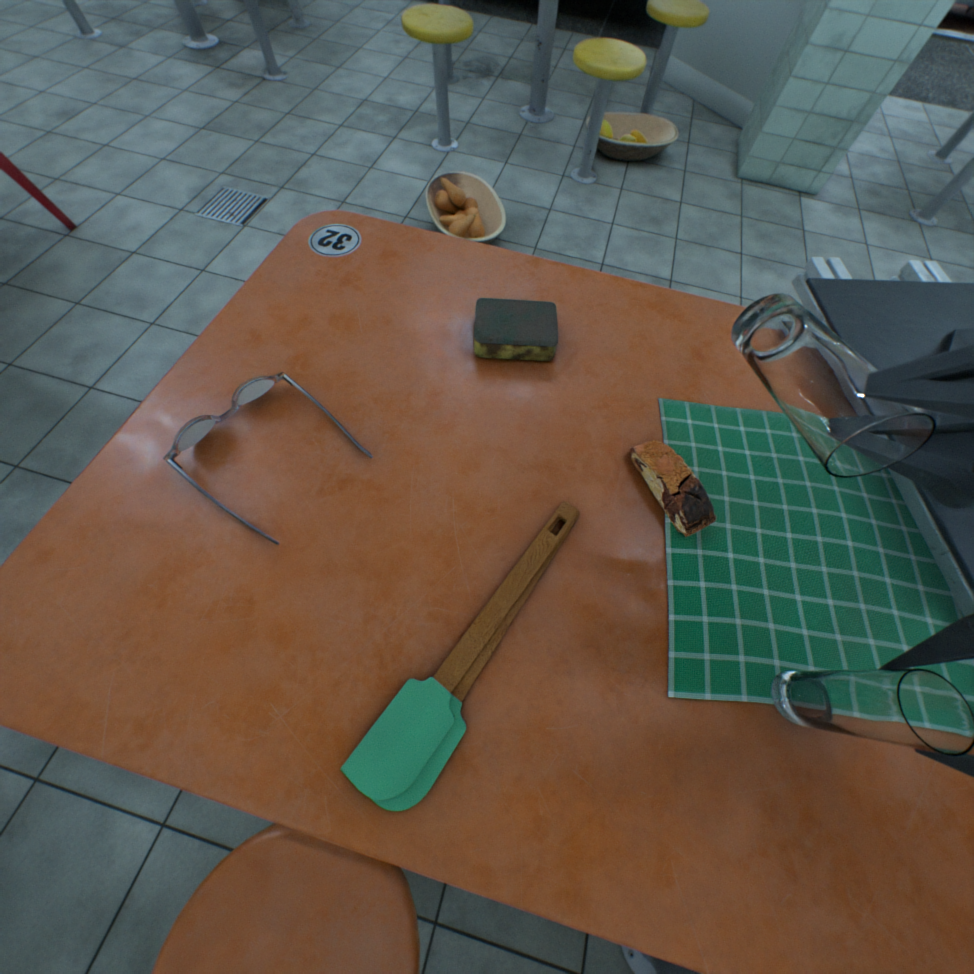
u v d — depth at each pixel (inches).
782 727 12.49
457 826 10.94
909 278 21.11
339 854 19.38
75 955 29.19
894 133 95.63
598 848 10.92
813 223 76.74
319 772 11.27
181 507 14.39
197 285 59.48
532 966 30.39
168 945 17.69
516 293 20.41
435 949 30.47
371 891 18.88
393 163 76.85
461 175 69.08
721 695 12.73
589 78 98.50
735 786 11.73
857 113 69.86
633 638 13.38
